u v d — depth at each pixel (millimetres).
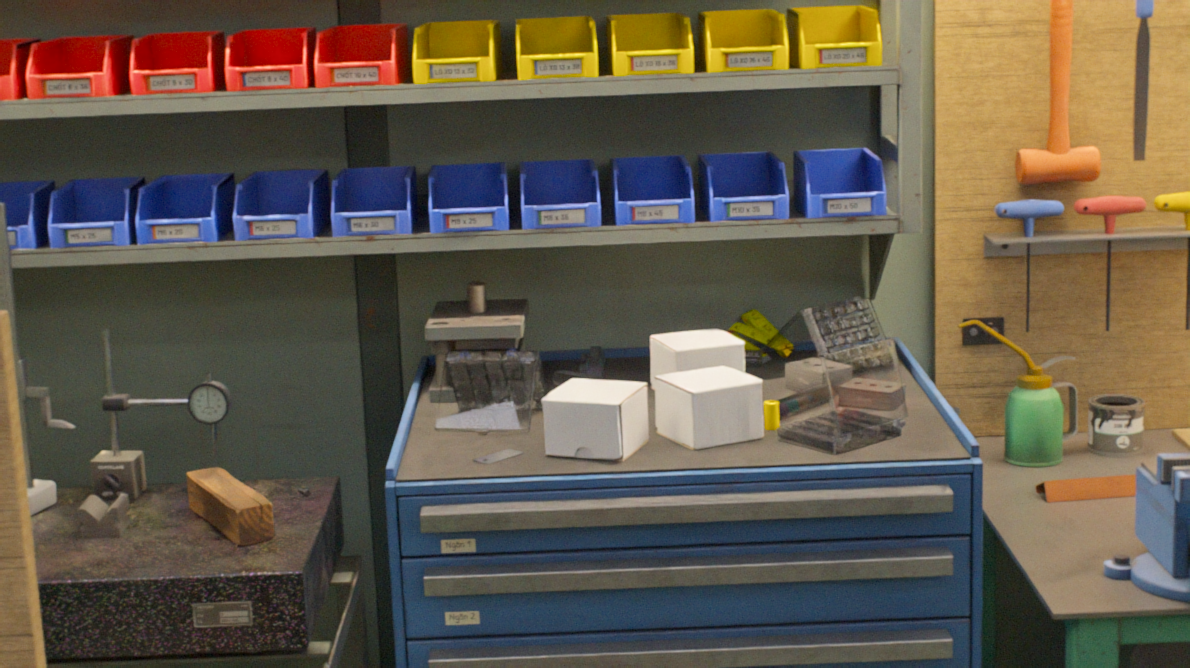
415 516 2293
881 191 2649
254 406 2886
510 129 2801
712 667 2302
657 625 2325
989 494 2610
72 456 2900
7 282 2571
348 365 2874
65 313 2853
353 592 2678
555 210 2627
